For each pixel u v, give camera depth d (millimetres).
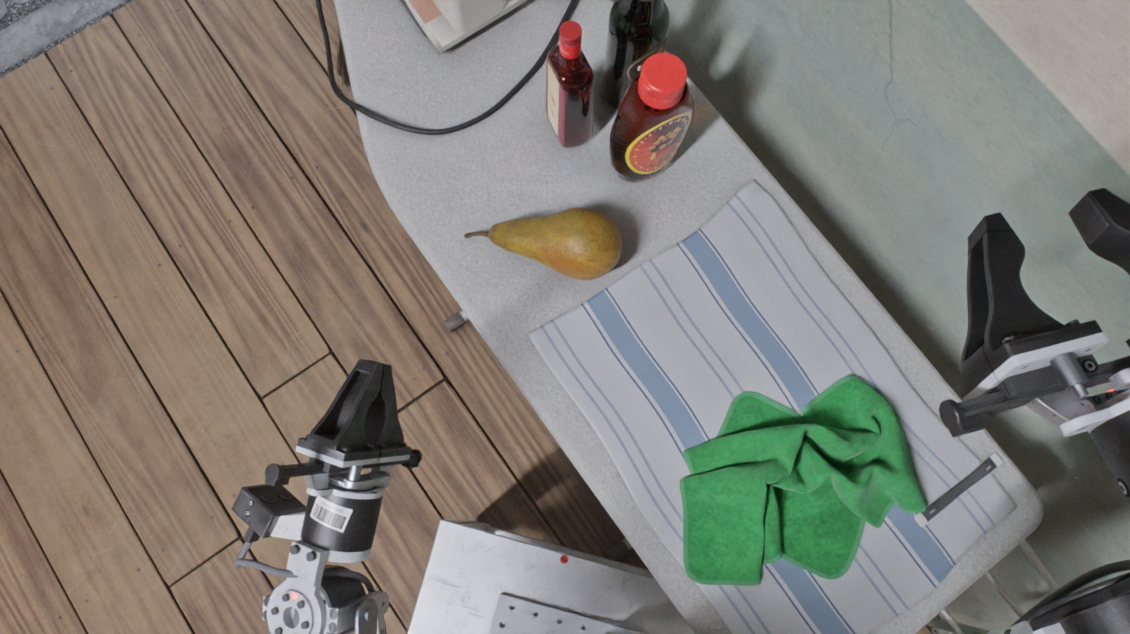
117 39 1871
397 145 847
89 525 1589
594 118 857
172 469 1619
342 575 603
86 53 1861
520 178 838
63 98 1830
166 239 1745
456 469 1627
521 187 836
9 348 1679
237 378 1669
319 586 578
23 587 1557
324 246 1745
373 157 844
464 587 1121
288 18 1891
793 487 732
